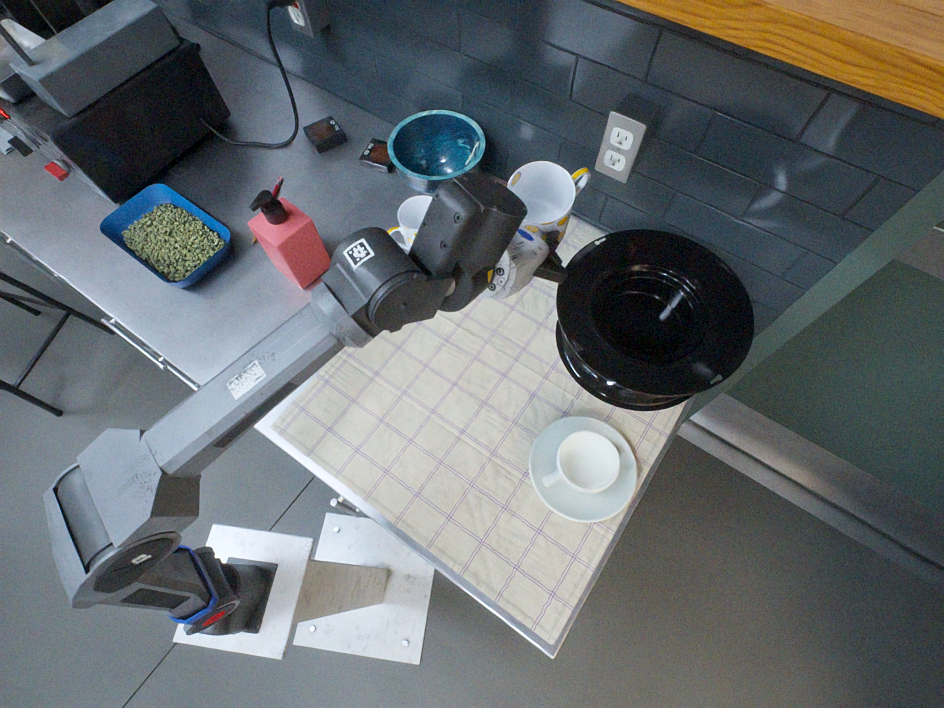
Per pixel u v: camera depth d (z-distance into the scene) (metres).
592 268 0.761
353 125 1.043
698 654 1.393
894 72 0.328
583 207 0.900
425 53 0.838
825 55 0.342
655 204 0.798
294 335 0.337
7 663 1.410
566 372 0.789
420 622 1.427
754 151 0.637
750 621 1.426
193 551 0.582
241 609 0.642
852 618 1.425
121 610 1.464
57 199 0.966
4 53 0.888
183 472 0.336
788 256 0.728
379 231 0.347
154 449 0.328
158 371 1.800
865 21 0.329
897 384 1.038
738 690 1.355
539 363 0.796
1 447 1.685
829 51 0.339
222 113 1.022
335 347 0.340
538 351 0.806
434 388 0.781
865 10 0.334
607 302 0.806
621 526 0.688
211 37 1.181
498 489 0.712
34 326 1.890
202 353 0.815
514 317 0.834
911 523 1.383
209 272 0.885
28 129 0.845
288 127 1.044
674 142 0.694
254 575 0.669
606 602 1.453
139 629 1.441
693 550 1.510
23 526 1.572
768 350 0.904
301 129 1.040
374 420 0.759
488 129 0.889
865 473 1.331
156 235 0.912
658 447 0.735
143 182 0.961
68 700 1.369
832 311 0.993
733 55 0.566
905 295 0.876
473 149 0.894
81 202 0.962
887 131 0.535
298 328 0.338
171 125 0.948
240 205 0.952
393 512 0.700
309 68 1.065
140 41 0.839
